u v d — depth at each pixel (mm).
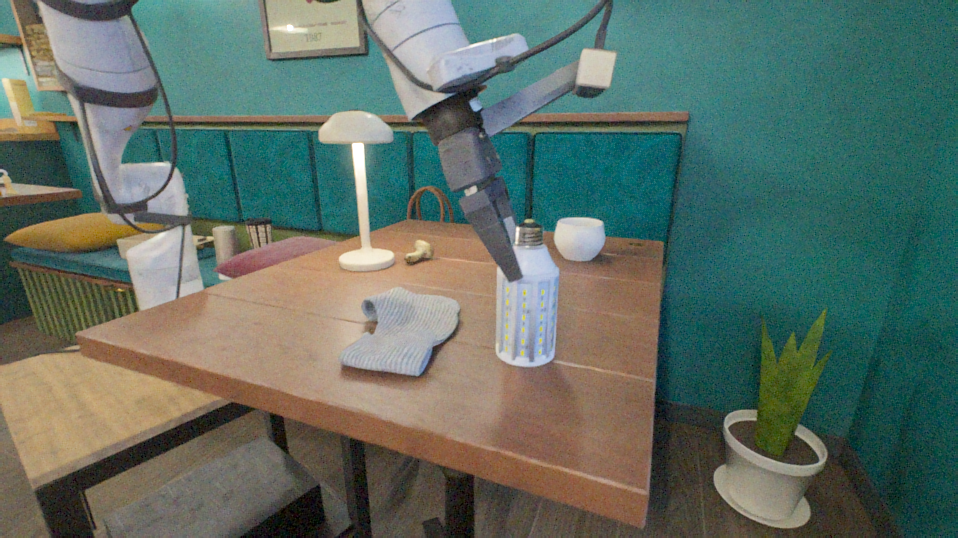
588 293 611
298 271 702
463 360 434
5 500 1213
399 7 341
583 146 1297
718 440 1435
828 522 1144
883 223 1161
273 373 411
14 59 2337
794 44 1126
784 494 1090
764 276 1299
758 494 1120
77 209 2498
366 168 1603
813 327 1095
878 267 1191
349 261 704
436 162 1491
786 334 1321
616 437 327
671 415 1517
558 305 570
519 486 316
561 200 1366
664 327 1451
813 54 1118
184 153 1935
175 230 704
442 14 350
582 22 314
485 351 452
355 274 688
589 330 499
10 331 2195
